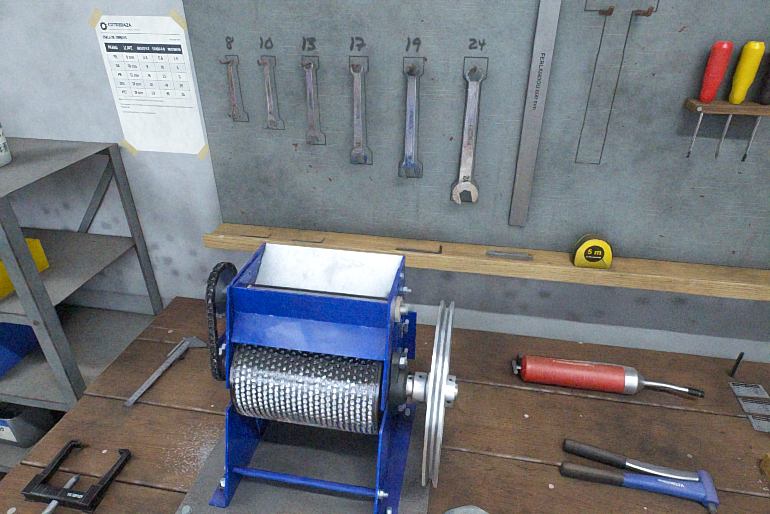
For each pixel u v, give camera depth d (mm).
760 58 833
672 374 1144
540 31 895
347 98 1030
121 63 1112
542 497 877
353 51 981
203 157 1192
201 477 902
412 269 1244
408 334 954
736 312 1143
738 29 849
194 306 1372
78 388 1153
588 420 1027
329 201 1157
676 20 859
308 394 785
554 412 1045
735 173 966
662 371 1152
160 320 1317
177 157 1206
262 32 995
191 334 1267
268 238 1168
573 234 1089
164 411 1047
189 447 968
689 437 990
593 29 888
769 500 873
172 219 1302
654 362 1179
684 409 1057
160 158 1216
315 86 1029
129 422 1021
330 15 956
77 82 1155
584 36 896
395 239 1164
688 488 867
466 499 874
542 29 893
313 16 962
